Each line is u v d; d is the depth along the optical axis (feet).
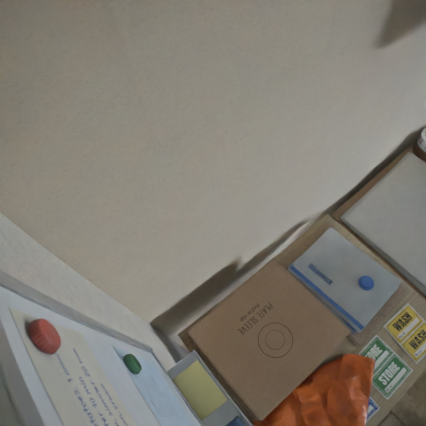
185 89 1.141
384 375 2.428
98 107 0.964
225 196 1.895
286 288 2.534
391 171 3.833
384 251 3.300
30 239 1.112
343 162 2.914
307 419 2.259
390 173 3.818
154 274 1.998
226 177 1.753
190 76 1.113
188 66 1.076
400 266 3.219
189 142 1.359
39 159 0.949
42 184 1.019
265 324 2.401
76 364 0.684
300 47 1.379
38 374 0.508
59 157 0.994
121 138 1.109
